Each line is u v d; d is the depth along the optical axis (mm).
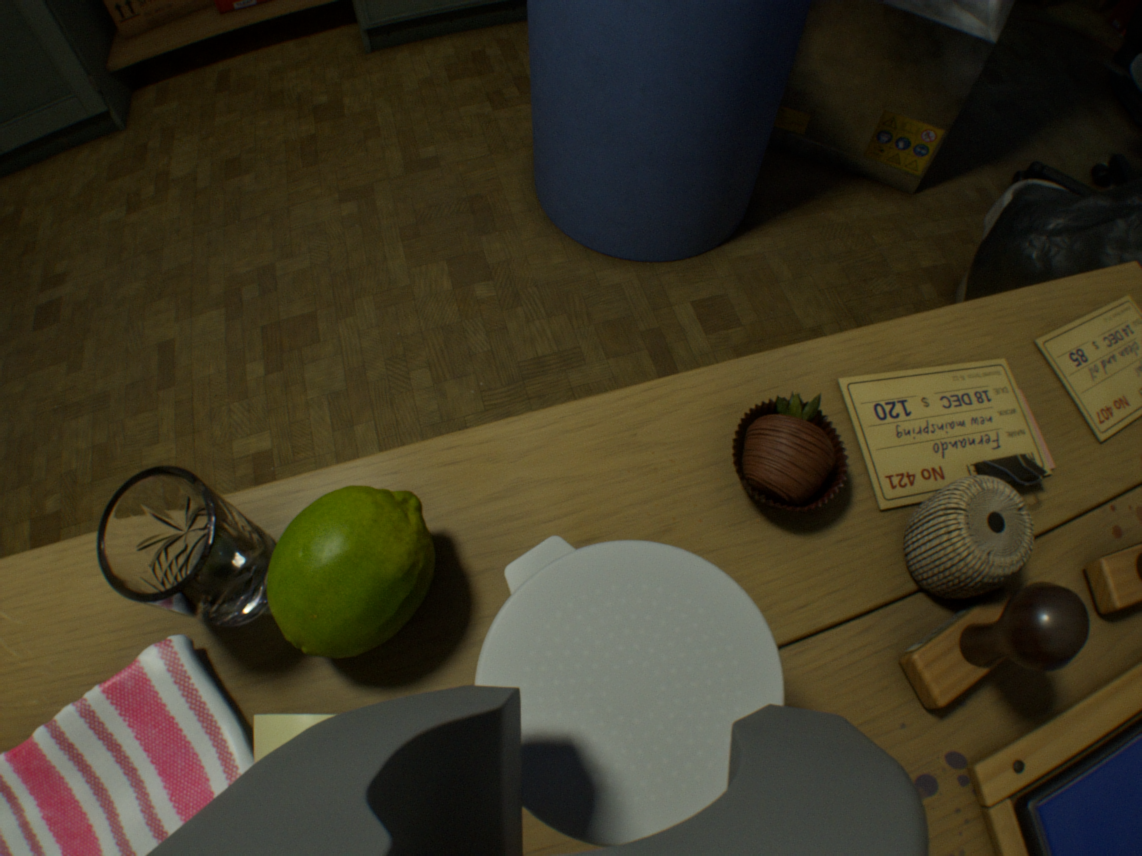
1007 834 211
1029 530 226
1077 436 292
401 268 1256
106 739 218
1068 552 267
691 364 1169
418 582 227
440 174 1361
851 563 268
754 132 1015
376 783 74
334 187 1351
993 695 242
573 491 281
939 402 297
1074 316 323
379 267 1257
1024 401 299
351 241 1286
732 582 172
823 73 1186
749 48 831
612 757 154
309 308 1220
